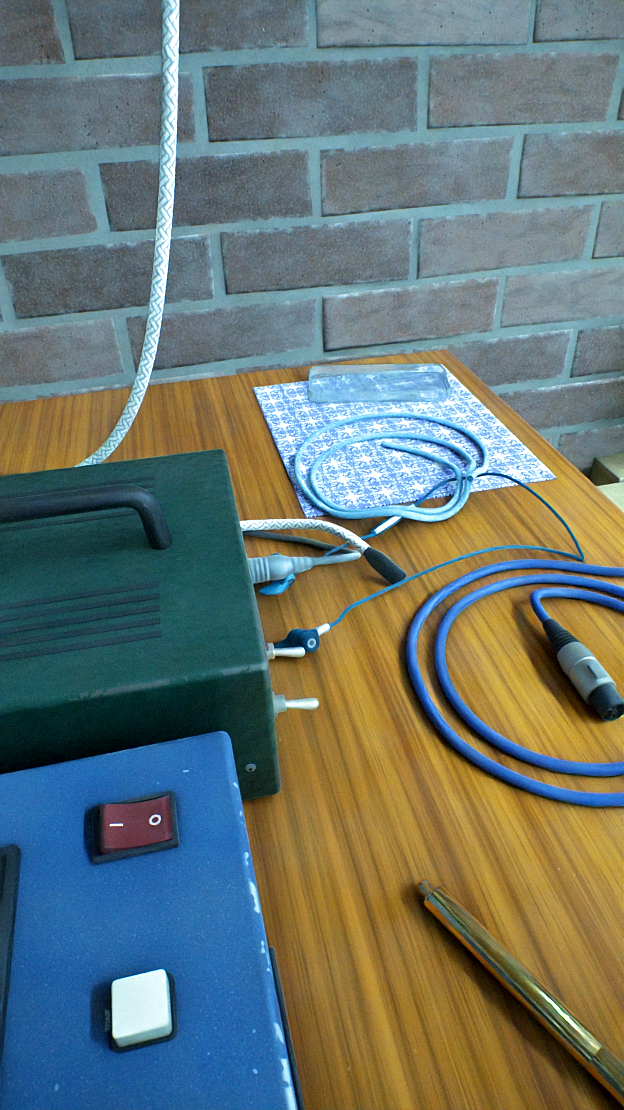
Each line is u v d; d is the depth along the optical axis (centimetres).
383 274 80.0
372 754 37.6
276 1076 18.9
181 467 43.5
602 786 35.5
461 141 73.8
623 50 72.2
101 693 28.9
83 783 26.8
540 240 82.0
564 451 100.6
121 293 74.7
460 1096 25.2
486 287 83.7
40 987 20.9
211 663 29.9
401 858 32.8
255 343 81.4
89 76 63.3
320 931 30.3
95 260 72.2
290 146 70.5
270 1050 19.4
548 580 48.2
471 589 48.4
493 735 37.6
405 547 52.5
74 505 34.2
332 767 37.1
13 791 26.6
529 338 89.1
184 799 26.1
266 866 32.7
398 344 85.7
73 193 68.4
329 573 50.3
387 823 34.3
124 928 22.3
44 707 28.7
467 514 55.7
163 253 35.8
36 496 34.1
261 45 64.8
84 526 38.6
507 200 78.6
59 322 75.2
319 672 42.6
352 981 28.6
